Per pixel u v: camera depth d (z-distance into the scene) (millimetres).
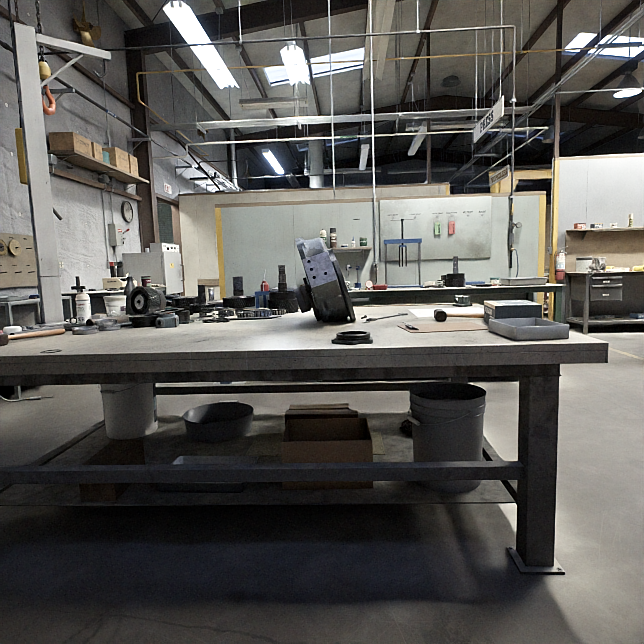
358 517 2059
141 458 2103
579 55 10033
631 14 8248
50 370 1563
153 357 1540
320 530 1967
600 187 7213
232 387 2936
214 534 1962
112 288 5620
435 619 1454
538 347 1474
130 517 2121
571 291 7288
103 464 1861
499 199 4717
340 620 1463
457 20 9129
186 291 9656
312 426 2147
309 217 4831
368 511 2106
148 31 7313
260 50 8957
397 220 4566
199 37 6111
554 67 10947
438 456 1819
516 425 3147
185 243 9537
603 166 7173
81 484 1844
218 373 1639
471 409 1779
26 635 1443
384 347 1499
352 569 1707
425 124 9200
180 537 1948
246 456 2128
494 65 11176
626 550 1766
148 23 7258
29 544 1933
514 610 1481
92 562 1798
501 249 4776
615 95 8574
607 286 6695
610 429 3018
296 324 2182
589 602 1505
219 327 2162
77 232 5897
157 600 1578
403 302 4890
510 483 1908
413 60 10644
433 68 11311
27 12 5091
